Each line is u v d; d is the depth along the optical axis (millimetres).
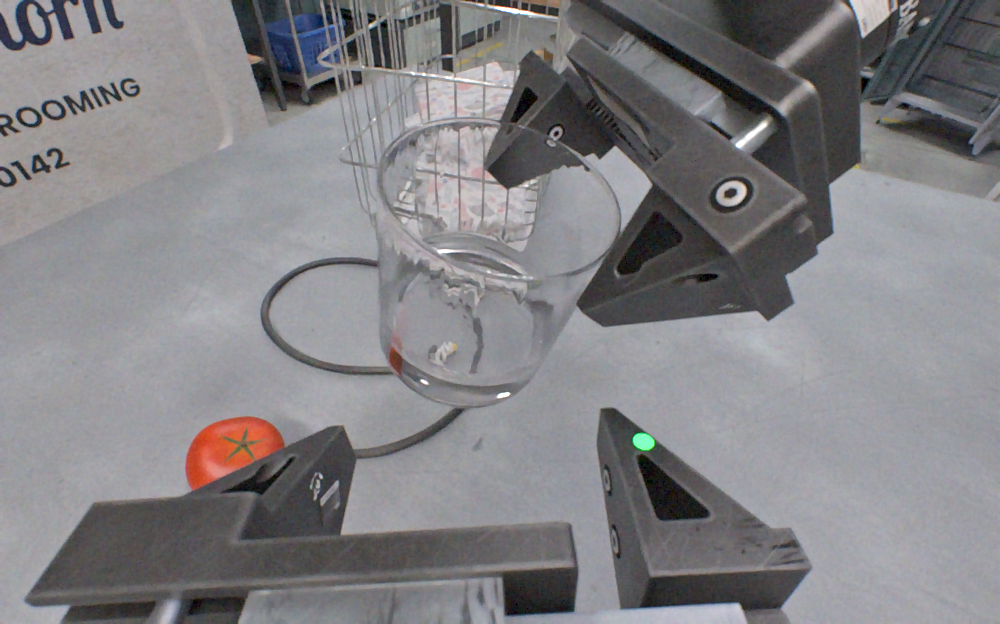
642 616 71
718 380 438
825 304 518
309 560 73
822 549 332
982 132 2417
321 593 71
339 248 563
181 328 463
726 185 95
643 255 127
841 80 108
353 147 752
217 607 78
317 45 3171
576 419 403
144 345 446
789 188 88
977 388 440
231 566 73
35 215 737
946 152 2748
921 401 428
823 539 337
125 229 577
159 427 385
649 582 92
